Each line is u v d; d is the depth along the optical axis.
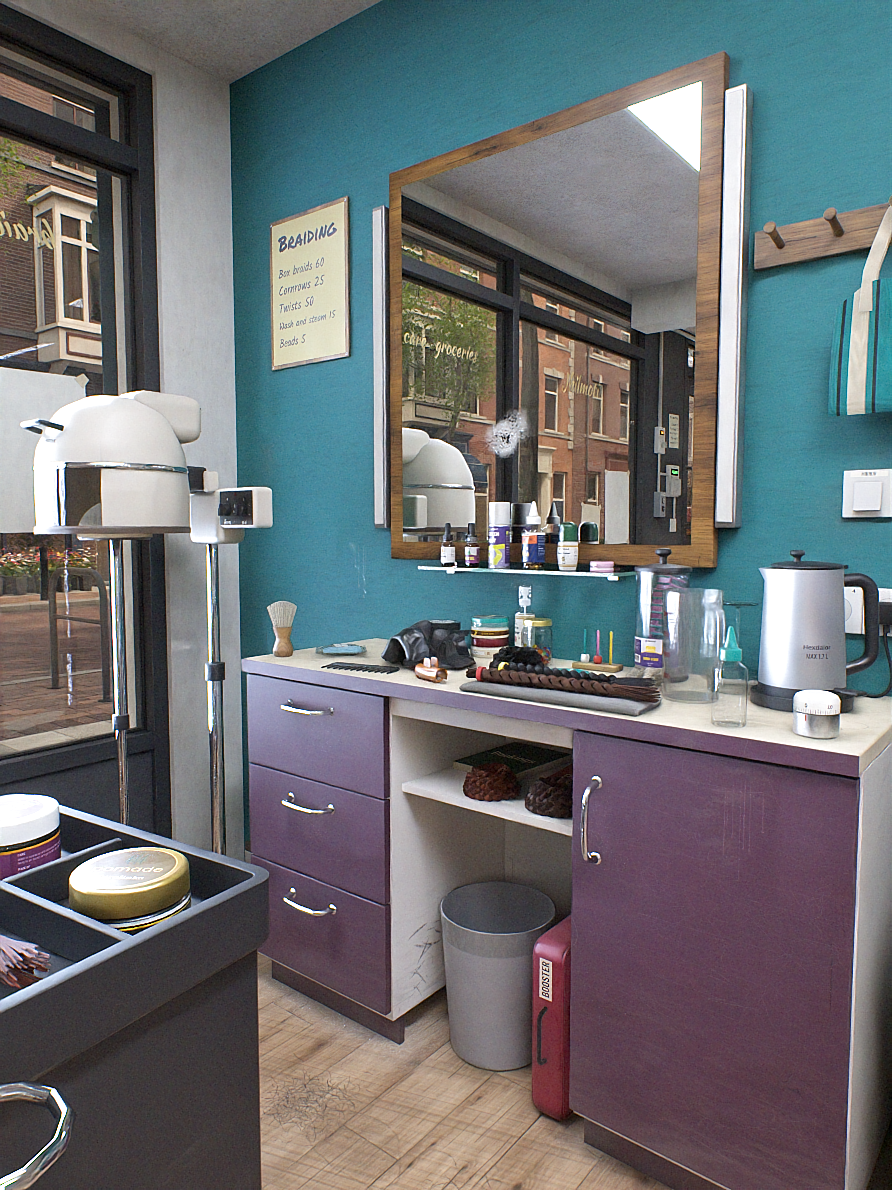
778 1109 1.184
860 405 1.395
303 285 2.325
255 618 2.564
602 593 1.803
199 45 2.291
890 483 1.428
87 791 2.283
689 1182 1.343
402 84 2.070
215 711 2.151
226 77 2.453
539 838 1.928
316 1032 1.786
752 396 1.577
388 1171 1.400
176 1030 0.586
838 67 1.451
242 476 2.563
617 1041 1.343
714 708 1.358
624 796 1.309
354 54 2.166
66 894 0.697
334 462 2.303
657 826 1.276
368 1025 1.799
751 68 1.542
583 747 1.350
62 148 2.167
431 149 2.025
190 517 2.145
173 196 2.361
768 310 1.549
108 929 0.574
